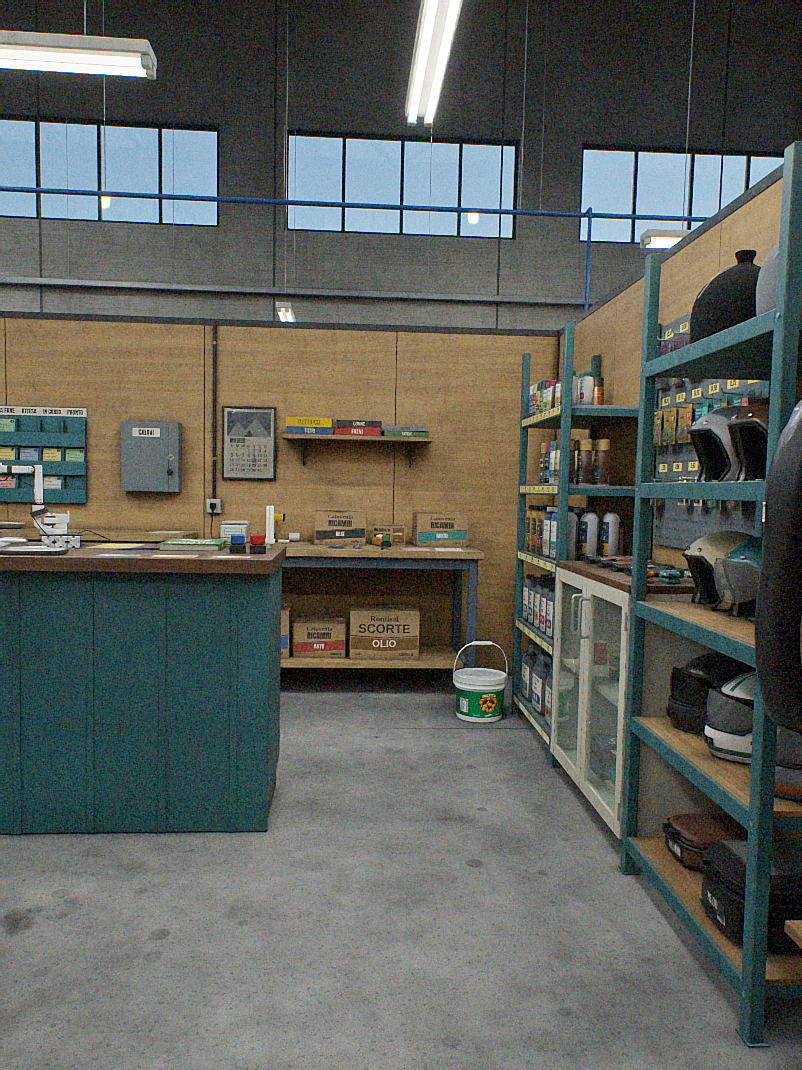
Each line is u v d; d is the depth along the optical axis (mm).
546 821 2880
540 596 3830
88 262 8686
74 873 2433
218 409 4911
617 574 2826
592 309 4309
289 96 8695
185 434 4909
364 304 8896
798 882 1882
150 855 2557
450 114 8812
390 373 4959
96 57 2705
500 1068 1652
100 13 8521
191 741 2705
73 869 2457
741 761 2048
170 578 2663
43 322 4813
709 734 2095
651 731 2315
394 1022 1785
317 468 4972
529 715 3858
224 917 2200
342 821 2842
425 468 5014
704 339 2003
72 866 2476
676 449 3147
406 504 5022
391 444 4990
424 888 2380
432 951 2058
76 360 4839
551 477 3643
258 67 8655
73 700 2671
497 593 5097
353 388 4952
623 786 2544
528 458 5049
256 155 8716
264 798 2734
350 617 4579
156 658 2678
